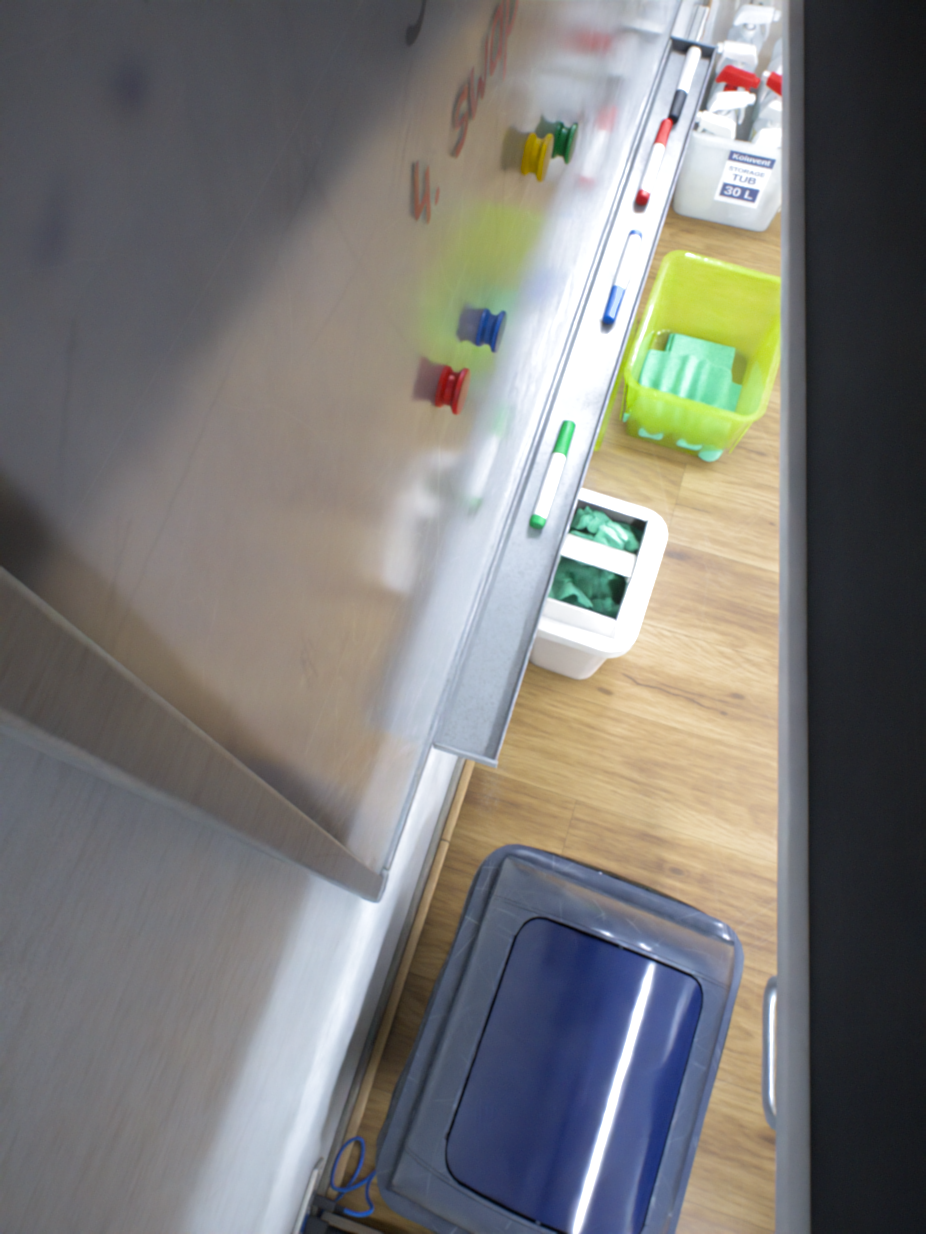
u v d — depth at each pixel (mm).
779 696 596
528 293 663
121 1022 315
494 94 385
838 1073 462
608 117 835
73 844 238
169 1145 430
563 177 663
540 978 1020
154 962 330
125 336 166
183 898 341
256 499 254
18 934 223
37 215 134
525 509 998
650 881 1654
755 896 1646
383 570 451
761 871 1661
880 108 564
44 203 135
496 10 349
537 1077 977
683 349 2009
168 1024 370
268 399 241
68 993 263
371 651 483
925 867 398
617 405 1999
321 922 676
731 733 1748
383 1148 1086
